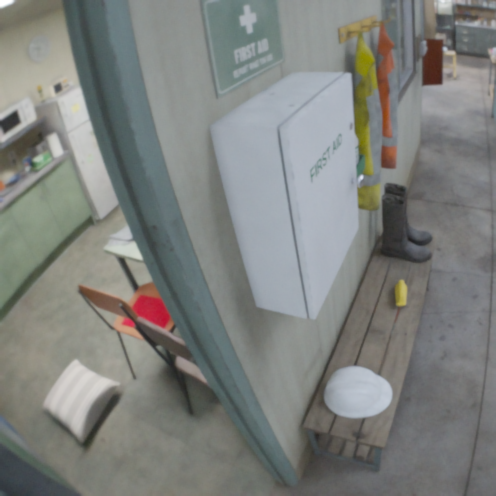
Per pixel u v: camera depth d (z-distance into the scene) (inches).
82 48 15.63
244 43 27.06
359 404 55.43
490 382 75.42
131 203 22.36
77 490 56.97
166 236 23.91
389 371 62.96
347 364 64.91
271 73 32.45
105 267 117.49
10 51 91.60
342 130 34.65
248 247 32.40
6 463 36.78
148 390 79.90
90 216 136.84
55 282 113.17
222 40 24.36
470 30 319.65
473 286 98.49
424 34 271.16
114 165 20.66
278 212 28.70
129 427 71.68
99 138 20.32
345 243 41.67
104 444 67.49
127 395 78.55
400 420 71.56
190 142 24.15
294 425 54.86
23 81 103.53
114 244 76.79
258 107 27.78
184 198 24.73
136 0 15.92
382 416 56.38
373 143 57.88
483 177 142.54
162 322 73.37
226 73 25.93
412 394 76.04
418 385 77.59
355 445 63.83
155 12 17.64
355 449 67.50
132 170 21.06
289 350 48.22
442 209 127.17
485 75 274.03
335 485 61.74
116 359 87.10
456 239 114.31
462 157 156.62
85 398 69.82
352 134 37.90
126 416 73.93
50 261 120.09
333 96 30.90
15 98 102.41
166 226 23.43
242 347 35.94
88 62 16.19
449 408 72.16
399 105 97.60
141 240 24.53
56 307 103.11
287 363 48.21
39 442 64.93
